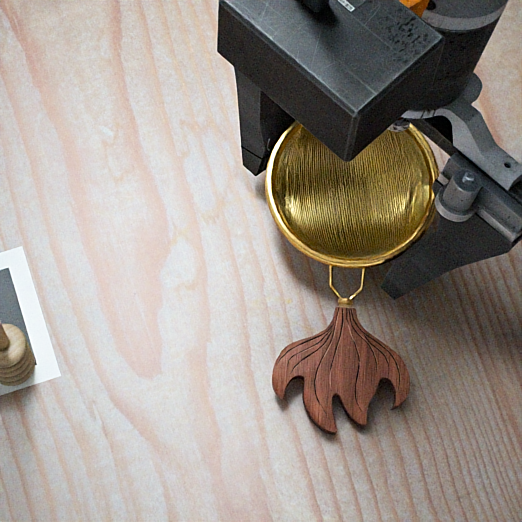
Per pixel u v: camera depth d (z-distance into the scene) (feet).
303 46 1.479
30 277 2.051
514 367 1.983
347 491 1.901
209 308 2.027
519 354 1.992
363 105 1.449
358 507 1.891
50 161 2.142
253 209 2.102
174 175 2.130
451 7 1.614
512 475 1.910
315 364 1.935
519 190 1.761
